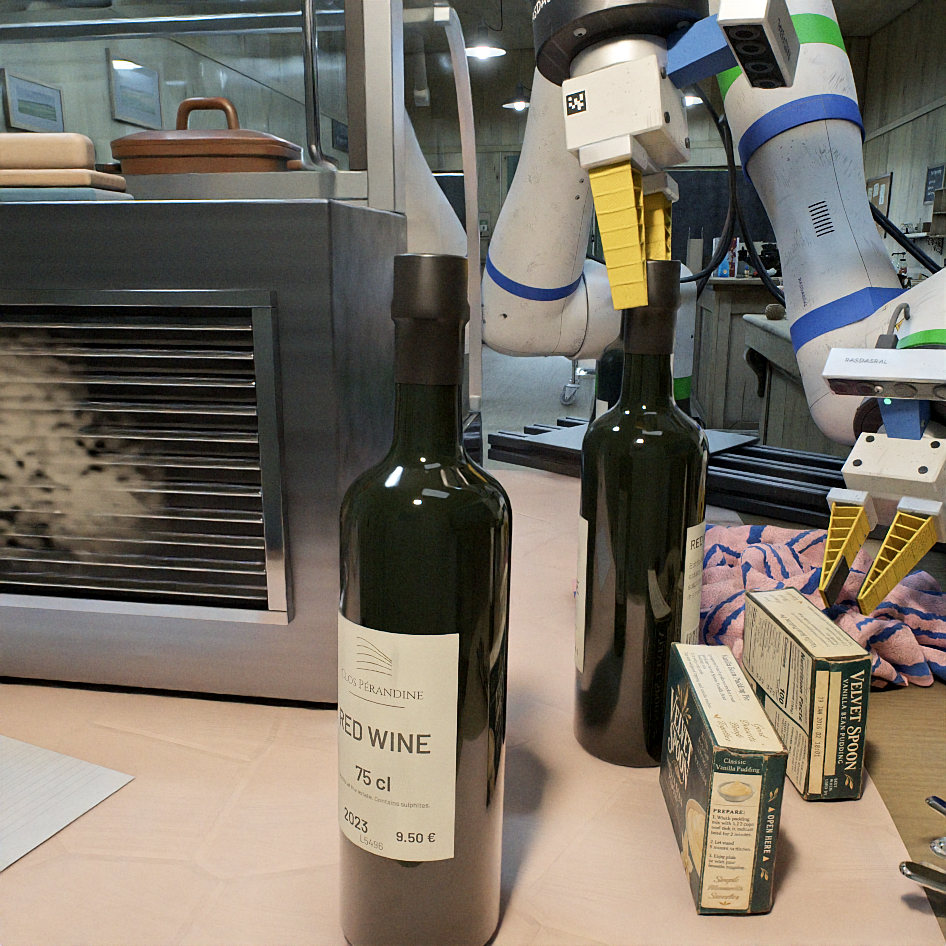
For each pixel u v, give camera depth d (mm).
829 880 438
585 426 1369
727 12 437
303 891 430
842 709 485
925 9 7760
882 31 9037
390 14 635
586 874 442
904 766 537
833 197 820
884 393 595
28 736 569
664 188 519
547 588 824
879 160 8972
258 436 548
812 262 814
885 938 400
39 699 617
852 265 795
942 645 682
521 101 8860
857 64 9545
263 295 524
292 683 594
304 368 541
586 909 418
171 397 557
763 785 395
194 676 605
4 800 500
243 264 533
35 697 620
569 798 504
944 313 650
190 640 599
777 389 3370
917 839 469
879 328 737
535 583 837
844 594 680
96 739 565
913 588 738
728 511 1076
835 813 490
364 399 603
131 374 554
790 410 3111
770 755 392
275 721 588
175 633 600
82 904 421
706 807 402
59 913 415
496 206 10494
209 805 497
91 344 555
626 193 470
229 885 434
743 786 395
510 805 498
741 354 4716
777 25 450
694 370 5803
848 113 835
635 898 425
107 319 548
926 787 516
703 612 702
